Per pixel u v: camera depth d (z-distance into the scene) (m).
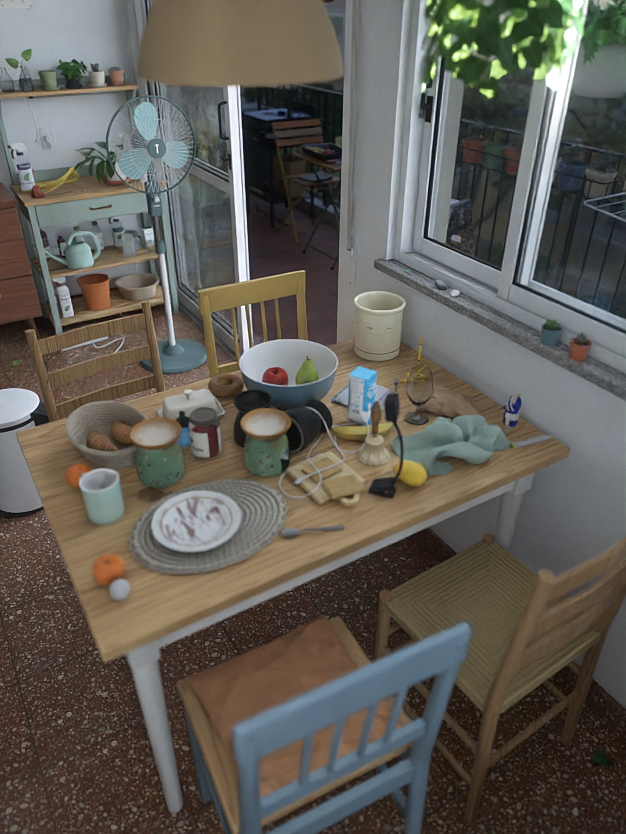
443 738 1.804
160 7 1.060
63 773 1.724
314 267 4.817
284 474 1.572
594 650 1.579
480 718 1.853
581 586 1.796
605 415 1.565
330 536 1.397
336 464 1.563
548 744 1.790
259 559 1.341
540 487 1.824
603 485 1.630
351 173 2.137
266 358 1.900
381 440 1.597
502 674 1.299
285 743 0.956
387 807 1.653
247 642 2.068
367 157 2.076
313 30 1.067
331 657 1.453
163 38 1.051
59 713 1.867
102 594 1.264
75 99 3.641
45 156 3.700
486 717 1.394
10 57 3.397
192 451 1.625
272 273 4.717
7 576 2.299
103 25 3.540
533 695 1.913
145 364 3.539
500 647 1.515
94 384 3.406
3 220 3.355
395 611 1.600
